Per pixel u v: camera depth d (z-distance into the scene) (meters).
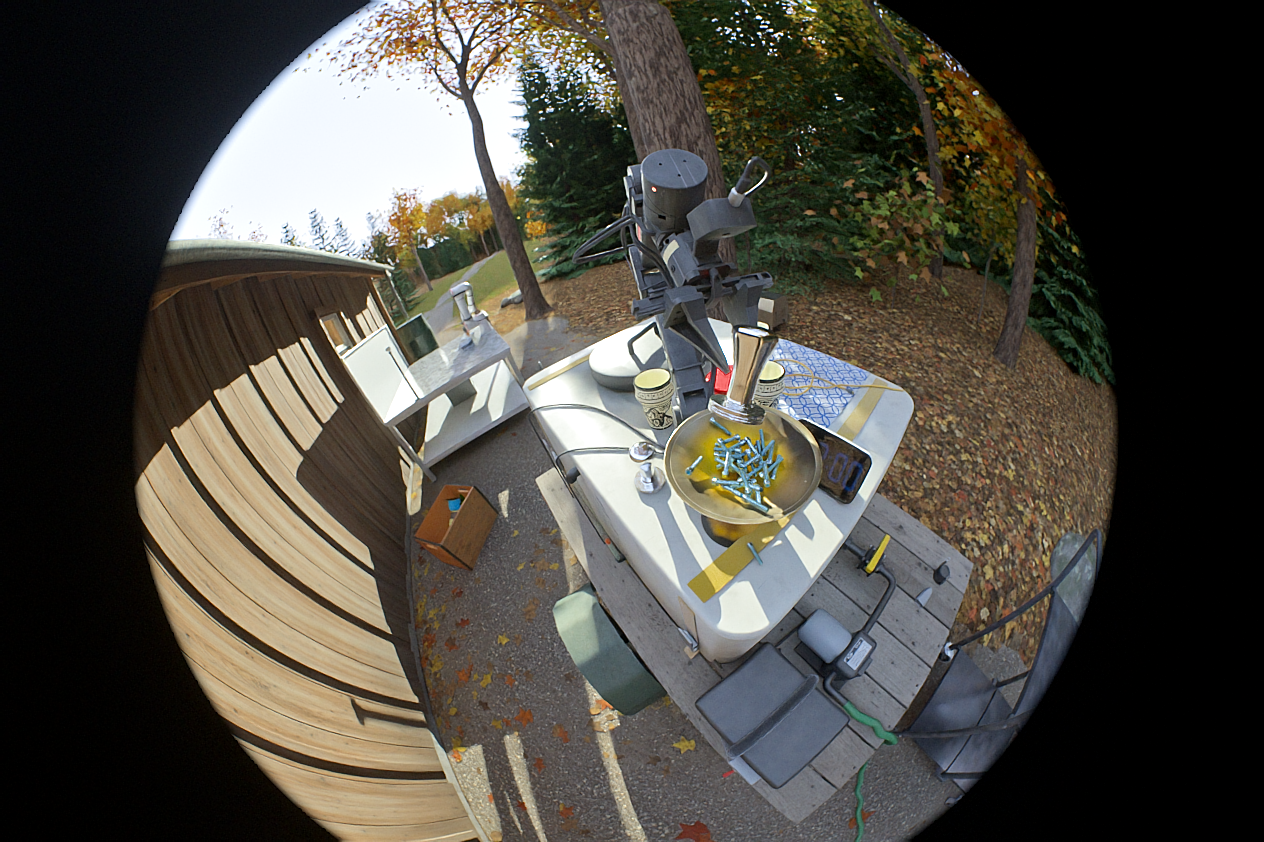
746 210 0.177
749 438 0.370
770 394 0.492
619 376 0.737
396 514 1.901
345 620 0.797
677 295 0.245
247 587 0.320
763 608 0.311
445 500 1.786
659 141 1.256
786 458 0.333
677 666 0.654
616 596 0.867
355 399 1.977
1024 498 0.630
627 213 0.346
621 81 2.358
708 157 1.292
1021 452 0.815
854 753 0.272
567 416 0.755
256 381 0.711
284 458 0.860
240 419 0.553
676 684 0.613
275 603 0.433
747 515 0.279
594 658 0.721
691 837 0.337
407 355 4.167
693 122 1.128
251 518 0.492
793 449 0.333
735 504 0.304
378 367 2.198
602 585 0.908
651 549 0.423
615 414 0.709
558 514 1.188
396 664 0.924
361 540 1.296
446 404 3.129
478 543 1.694
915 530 0.672
